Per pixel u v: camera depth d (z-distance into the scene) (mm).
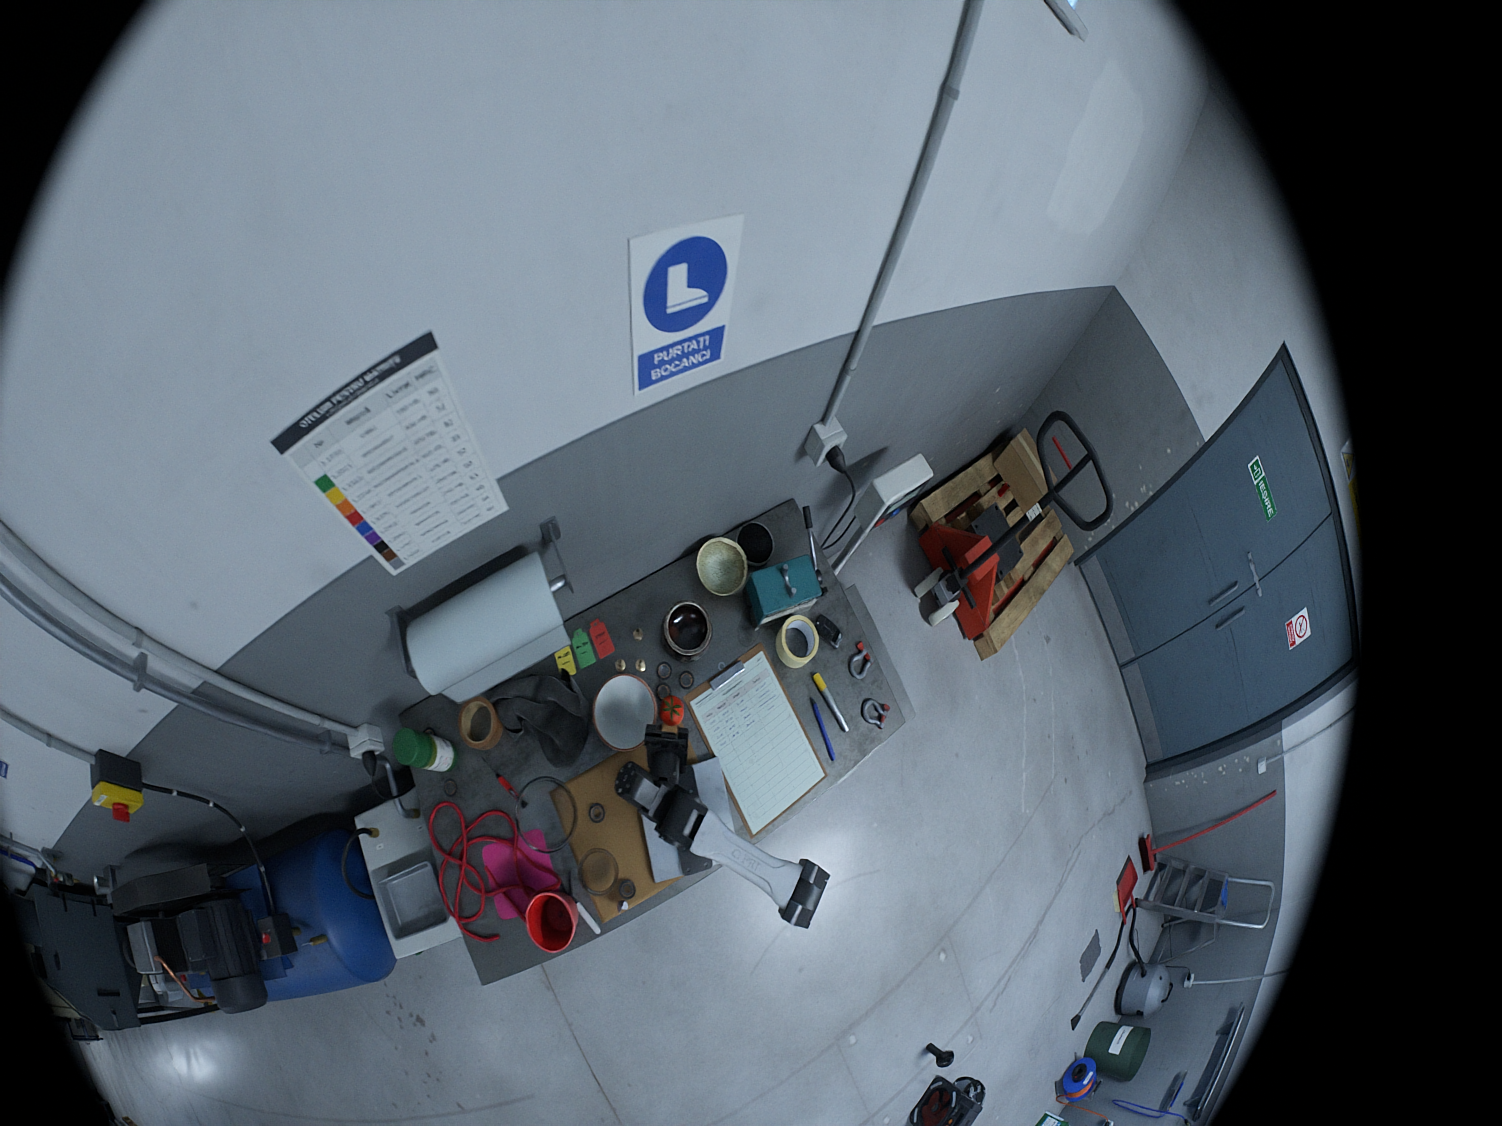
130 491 201
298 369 291
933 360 934
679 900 1565
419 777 908
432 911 1036
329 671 667
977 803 1664
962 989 1351
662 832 685
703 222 407
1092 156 416
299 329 266
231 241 166
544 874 852
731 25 233
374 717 907
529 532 707
